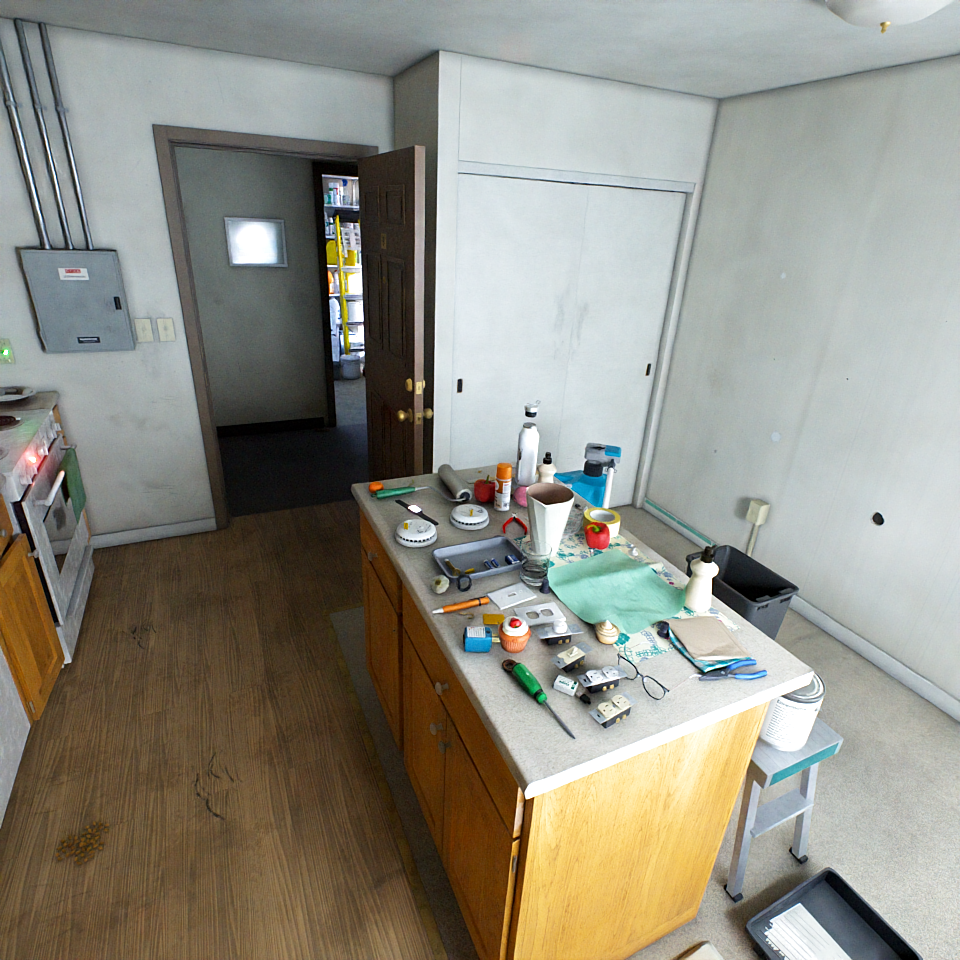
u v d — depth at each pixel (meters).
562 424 3.537
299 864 1.745
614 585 1.564
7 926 1.560
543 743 1.089
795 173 2.726
